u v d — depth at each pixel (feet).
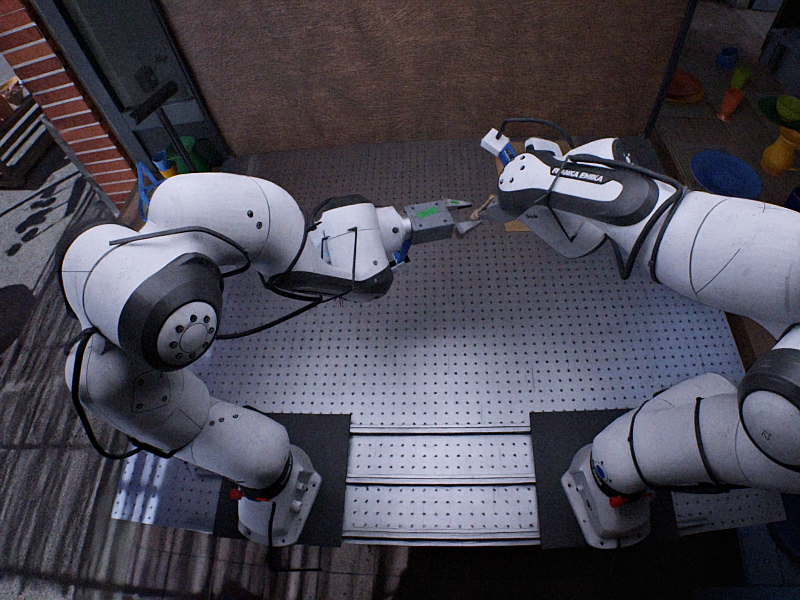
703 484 1.693
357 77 4.439
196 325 1.296
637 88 4.347
